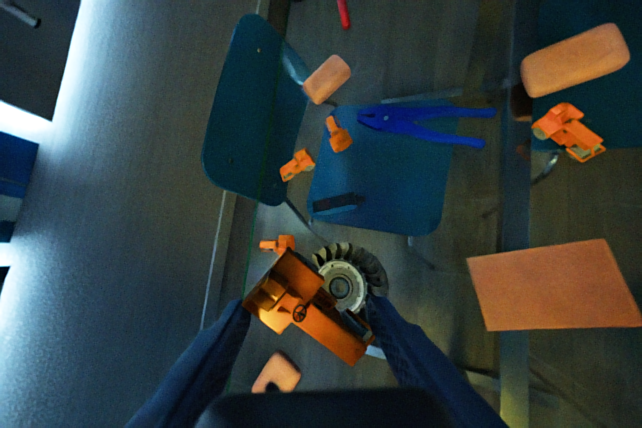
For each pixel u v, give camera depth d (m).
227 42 1.448
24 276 0.794
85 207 0.910
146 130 1.079
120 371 1.049
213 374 0.085
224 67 0.538
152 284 1.142
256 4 1.649
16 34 0.699
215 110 0.534
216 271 1.461
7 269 0.704
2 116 0.741
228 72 0.545
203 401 0.078
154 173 1.120
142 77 1.054
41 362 0.842
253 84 0.591
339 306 0.402
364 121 0.450
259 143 0.622
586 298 0.294
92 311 0.948
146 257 1.111
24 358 0.809
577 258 0.303
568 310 0.299
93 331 0.956
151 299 1.142
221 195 1.480
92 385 0.968
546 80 0.333
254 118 0.606
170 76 1.160
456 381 0.078
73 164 0.875
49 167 0.825
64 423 0.908
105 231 0.967
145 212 1.095
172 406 0.069
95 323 0.959
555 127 0.322
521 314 0.315
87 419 0.965
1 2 0.586
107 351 1.001
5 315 0.768
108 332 0.999
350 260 0.401
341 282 0.410
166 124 1.155
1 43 0.678
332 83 0.480
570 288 0.301
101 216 0.953
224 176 0.550
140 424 0.064
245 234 1.490
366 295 0.385
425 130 0.402
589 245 0.301
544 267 0.314
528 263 0.321
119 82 0.983
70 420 0.922
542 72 0.336
